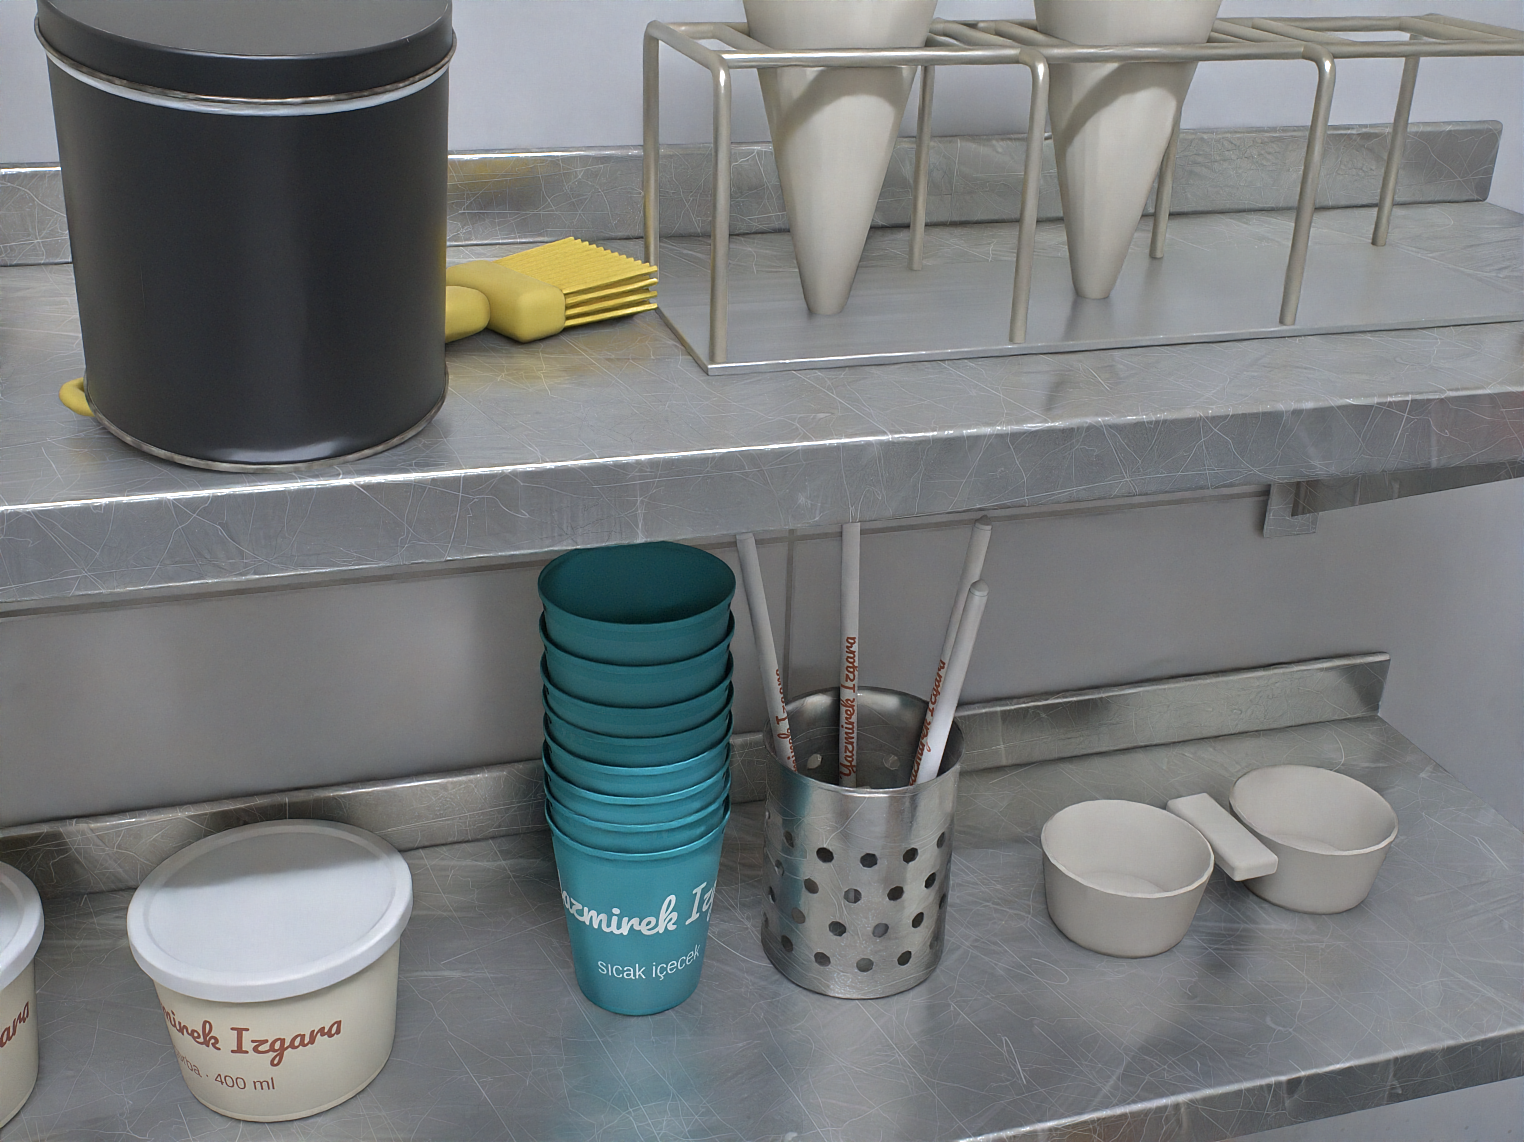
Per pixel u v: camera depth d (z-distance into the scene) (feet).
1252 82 2.625
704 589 2.248
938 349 1.908
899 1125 2.172
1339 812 2.741
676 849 2.199
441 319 1.635
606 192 2.344
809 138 1.886
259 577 1.563
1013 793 2.903
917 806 2.273
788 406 1.757
